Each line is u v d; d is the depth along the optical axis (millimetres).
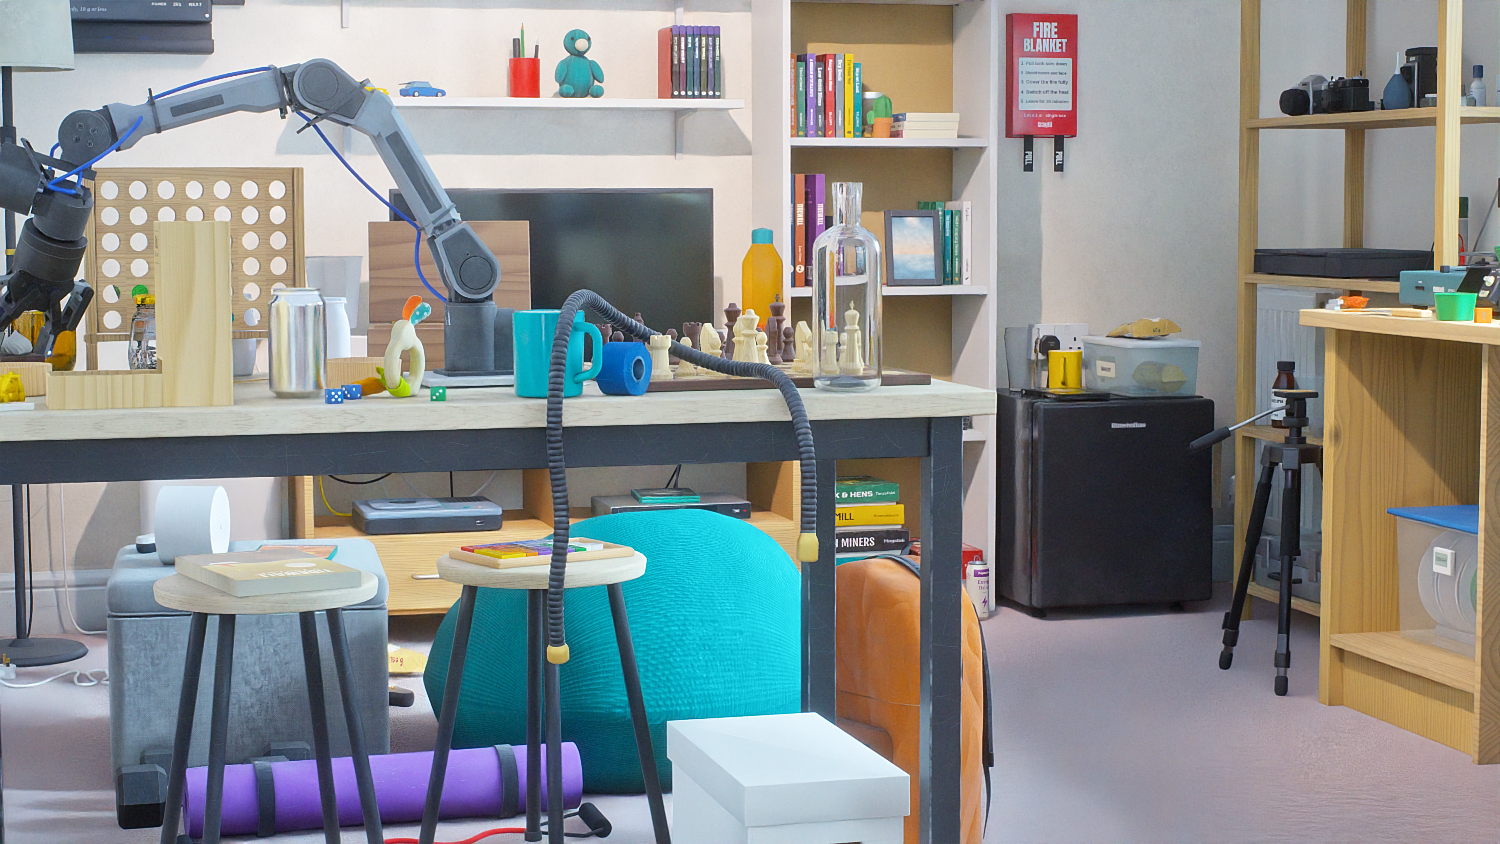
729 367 2977
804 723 3391
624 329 2983
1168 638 5656
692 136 6059
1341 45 6020
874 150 6149
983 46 5979
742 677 4163
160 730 4206
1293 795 4165
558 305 5683
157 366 2832
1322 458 5114
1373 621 4906
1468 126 5488
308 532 5403
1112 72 6327
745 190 6104
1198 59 6385
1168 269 6411
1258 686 5095
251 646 4224
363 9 5830
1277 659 4998
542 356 2853
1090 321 6366
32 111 5656
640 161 6031
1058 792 4193
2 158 2896
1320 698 4925
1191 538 5942
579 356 2875
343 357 3087
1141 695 5006
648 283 5733
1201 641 5614
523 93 5861
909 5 6142
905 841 3650
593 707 4095
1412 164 5720
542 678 4116
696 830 3291
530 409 2811
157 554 4446
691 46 5876
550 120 5966
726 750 3226
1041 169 6299
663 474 6109
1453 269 4679
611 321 2967
